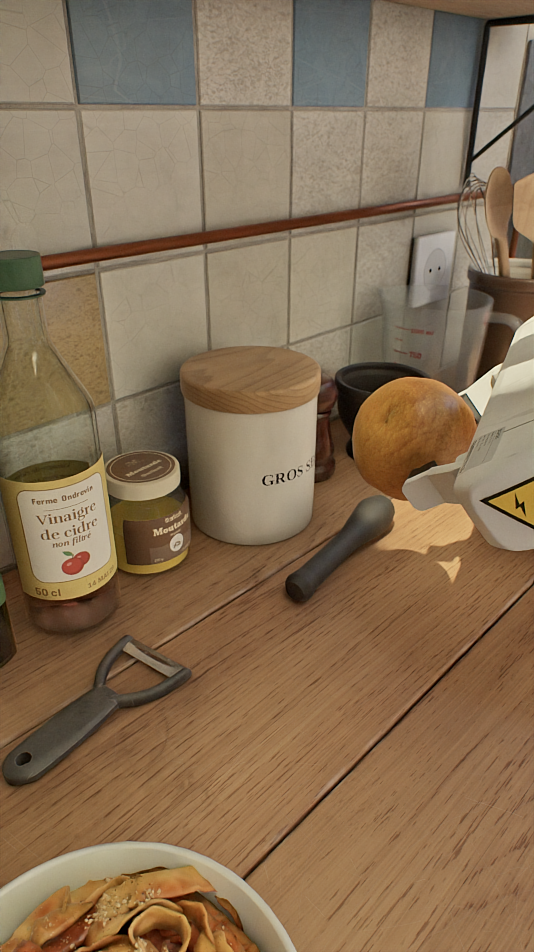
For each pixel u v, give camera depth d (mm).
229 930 261
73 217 472
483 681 426
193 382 507
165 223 530
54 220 462
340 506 615
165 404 594
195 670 434
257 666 437
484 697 414
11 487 403
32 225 452
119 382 549
